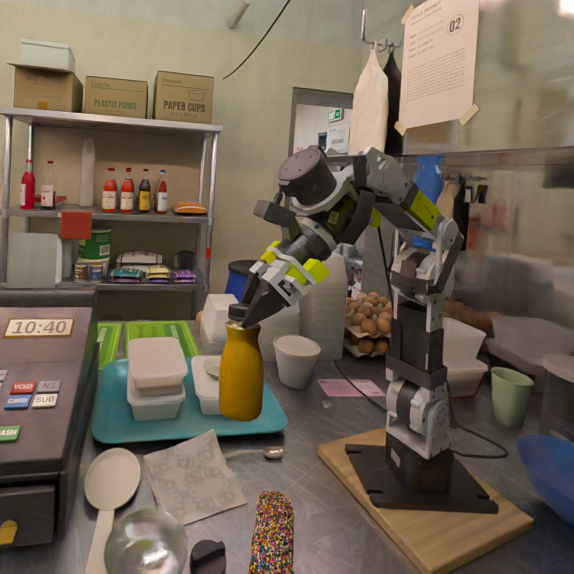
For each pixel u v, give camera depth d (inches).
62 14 97.08
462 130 29.28
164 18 101.72
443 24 31.69
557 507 23.08
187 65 103.51
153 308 105.52
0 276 80.32
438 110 31.73
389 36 38.83
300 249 18.52
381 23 40.29
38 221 98.81
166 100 83.91
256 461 27.33
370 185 18.86
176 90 84.25
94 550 19.90
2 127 96.01
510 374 34.95
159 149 103.40
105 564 17.70
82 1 97.78
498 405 33.66
